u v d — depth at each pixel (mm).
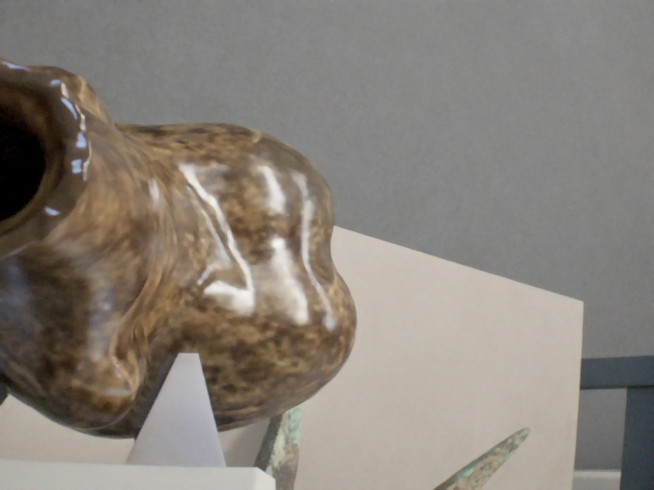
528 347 504
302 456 374
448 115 2171
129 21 1563
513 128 2365
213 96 1671
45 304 139
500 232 2247
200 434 141
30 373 144
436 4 2214
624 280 2681
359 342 409
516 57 2436
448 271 462
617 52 2896
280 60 1807
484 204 2217
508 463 476
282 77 1803
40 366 144
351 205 1884
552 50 2585
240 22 1747
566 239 2469
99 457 308
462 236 2134
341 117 1905
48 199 100
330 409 390
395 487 411
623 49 2934
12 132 117
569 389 529
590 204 2596
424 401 434
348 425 396
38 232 100
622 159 2790
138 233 136
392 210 1972
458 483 326
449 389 449
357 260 417
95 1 1519
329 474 383
